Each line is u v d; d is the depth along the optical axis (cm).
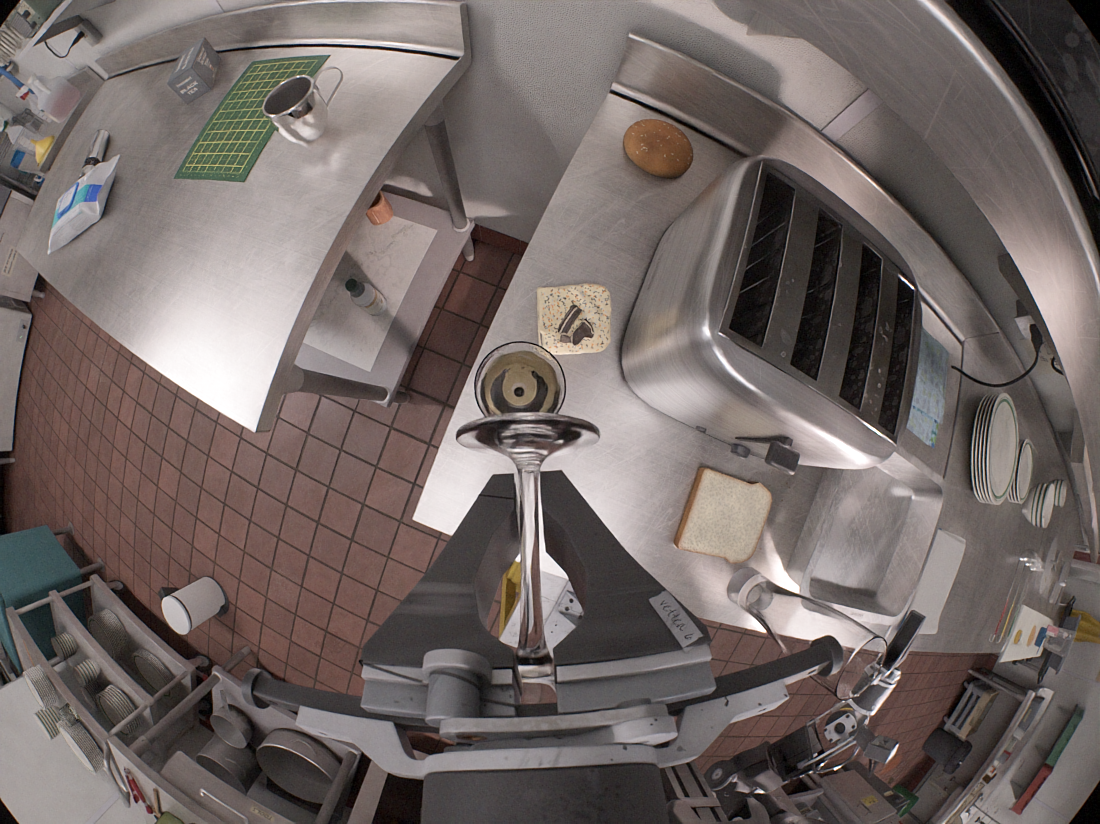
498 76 53.0
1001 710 112.4
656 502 45.0
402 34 42.5
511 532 13.5
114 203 39.9
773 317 26.4
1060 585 59.0
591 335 40.0
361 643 128.3
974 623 52.5
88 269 39.4
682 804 25.1
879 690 30.4
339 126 44.3
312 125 39.6
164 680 94.2
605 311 40.6
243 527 124.8
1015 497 48.8
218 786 51.4
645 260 45.3
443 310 132.4
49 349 110.5
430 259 106.3
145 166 40.6
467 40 43.8
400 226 105.4
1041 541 58.1
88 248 39.2
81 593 92.7
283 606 125.6
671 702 7.8
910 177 33.7
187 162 41.5
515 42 44.0
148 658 95.3
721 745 139.3
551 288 40.3
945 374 49.9
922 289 49.2
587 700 7.7
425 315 106.1
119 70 36.3
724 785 37.6
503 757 5.4
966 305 43.4
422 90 45.3
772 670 8.0
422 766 6.4
